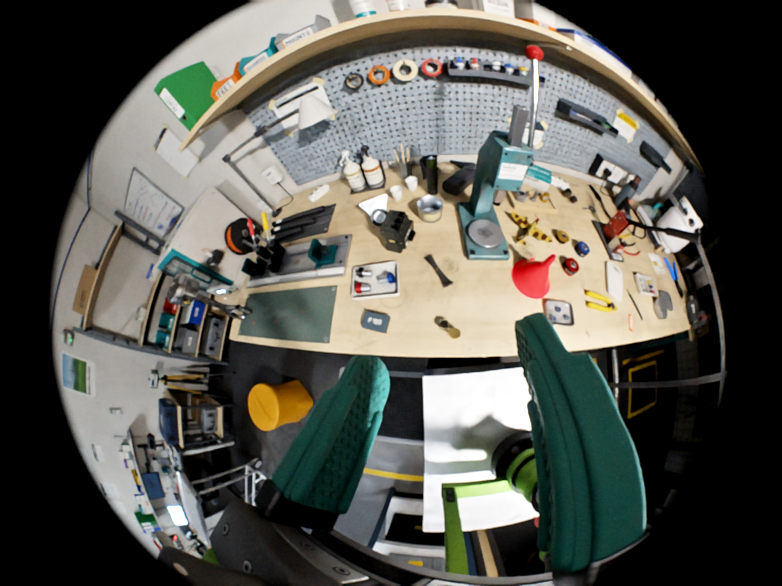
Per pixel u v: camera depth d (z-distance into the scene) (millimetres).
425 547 421
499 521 270
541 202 429
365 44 157
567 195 408
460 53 158
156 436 654
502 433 379
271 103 289
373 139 497
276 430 1285
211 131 296
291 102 309
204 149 357
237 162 498
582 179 434
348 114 393
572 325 315
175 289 272
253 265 584
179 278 279
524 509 264
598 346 285
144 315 729
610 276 304
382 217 500
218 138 344
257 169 570
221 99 129
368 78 269
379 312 444
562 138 309
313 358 1423
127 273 584
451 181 478
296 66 191
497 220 430
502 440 372
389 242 450
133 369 620
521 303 372
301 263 542
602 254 339
